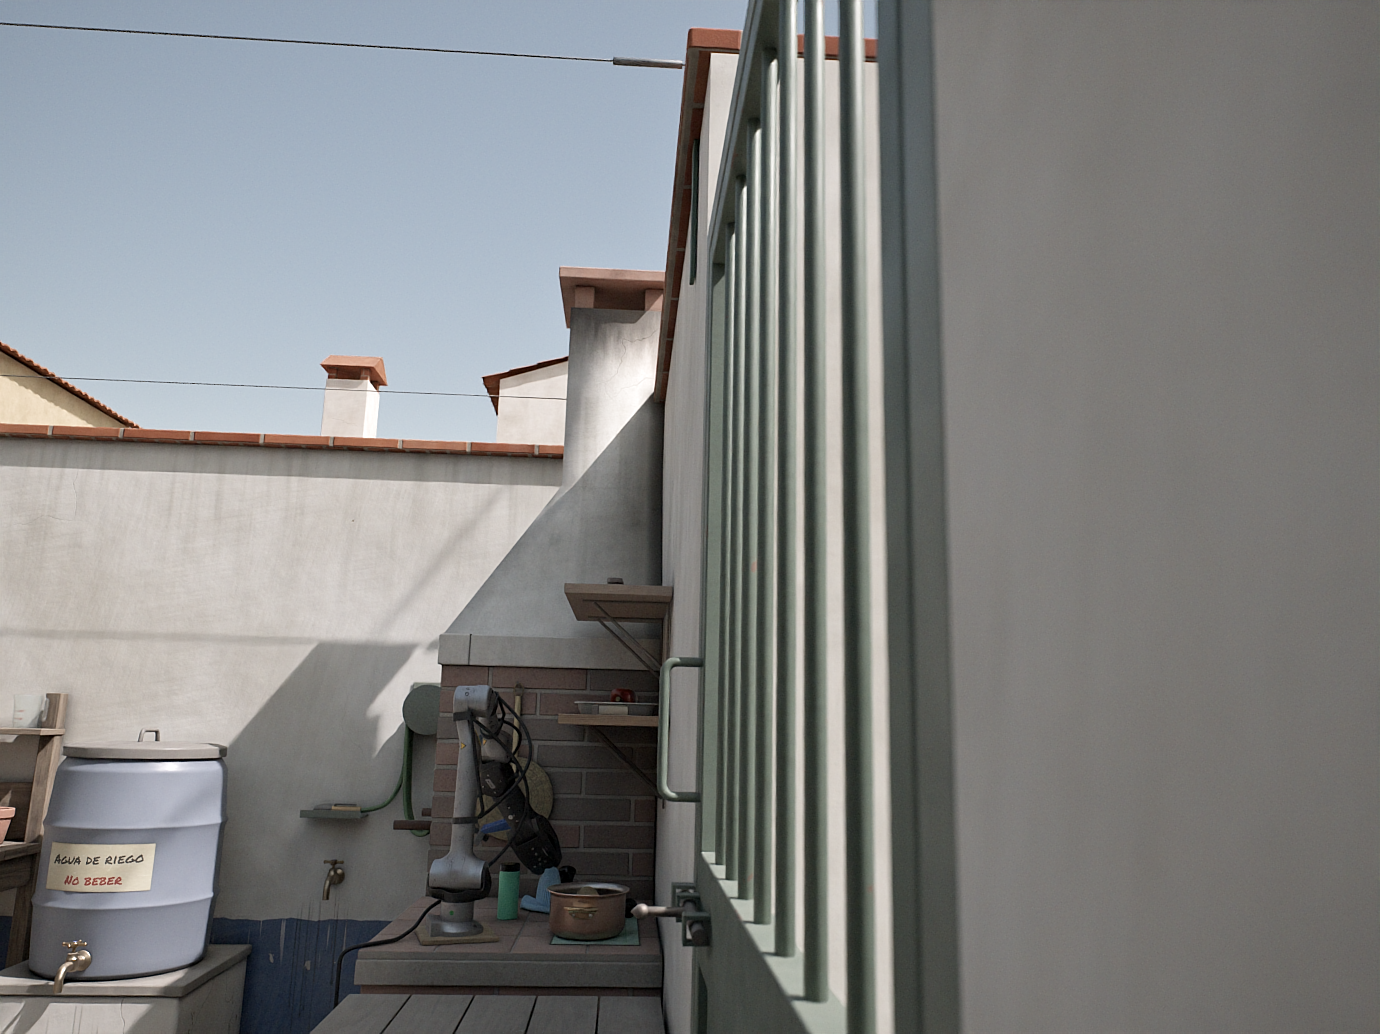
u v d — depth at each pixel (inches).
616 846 99.16
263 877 134.98
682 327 82.41
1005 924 9.61
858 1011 17.39
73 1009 111.29
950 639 11.60
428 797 138.34
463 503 146.84
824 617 23.04
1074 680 8.32
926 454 12.74
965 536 11.15
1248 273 6.15
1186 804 6.61
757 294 38.20
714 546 49.28
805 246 25.01
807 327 24.49
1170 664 6.87
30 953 115.84
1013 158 10.12
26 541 141.92
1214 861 6.28
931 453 12.53
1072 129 8.75
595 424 121.10
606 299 129.03
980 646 10.56
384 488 146.57
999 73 10.60
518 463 148.55
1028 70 9.80
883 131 15.82
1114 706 7.63
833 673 51.50
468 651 101.68
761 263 33.98
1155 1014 6.90
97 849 114.71
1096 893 7.81
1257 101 6.12
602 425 121.13
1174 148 7.06
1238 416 6.20
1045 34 9.42
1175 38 7.10
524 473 148.30
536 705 101.52
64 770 118.61
